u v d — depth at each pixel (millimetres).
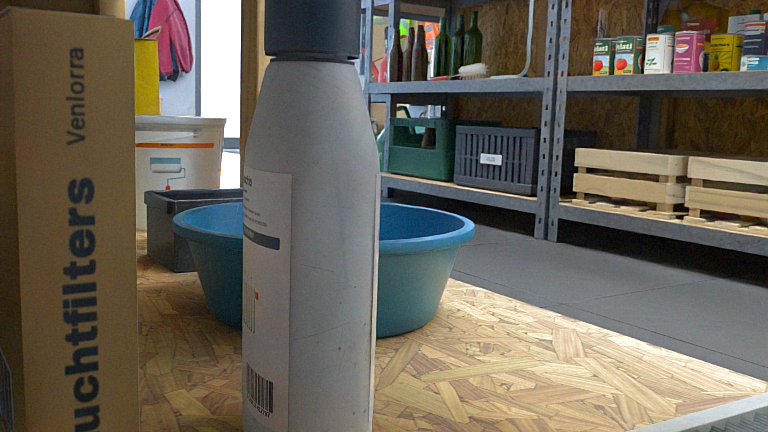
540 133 2335
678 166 1906
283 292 323
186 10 6327
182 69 6213
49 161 290
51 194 292
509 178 2429
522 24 2971
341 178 317
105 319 310
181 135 1148
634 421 413
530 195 2359
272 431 336
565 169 2423
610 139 2624
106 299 309
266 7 339
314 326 323
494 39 3116
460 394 446
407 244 512
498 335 570
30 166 286
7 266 318
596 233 2426
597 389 461
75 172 296
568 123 2788
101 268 306
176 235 741
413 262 532
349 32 335
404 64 3311
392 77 3199
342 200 318
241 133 1156
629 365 508
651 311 1438
